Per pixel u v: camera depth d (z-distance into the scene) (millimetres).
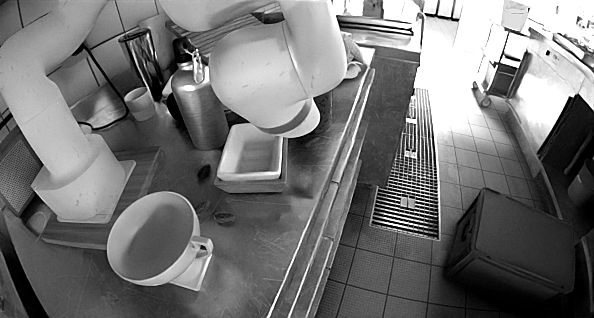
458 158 1608
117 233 196
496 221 865
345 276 1044
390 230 1220
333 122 459
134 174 342
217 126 389
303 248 297
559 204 1009
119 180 311
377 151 1111
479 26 3081
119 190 308
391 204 1359
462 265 873
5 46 115
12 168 242
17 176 255
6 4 182
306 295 489
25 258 203
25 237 233
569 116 1020
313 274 527
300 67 179
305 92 201
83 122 465
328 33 165
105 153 287
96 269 228
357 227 1247
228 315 209
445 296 918
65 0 192
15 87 143
